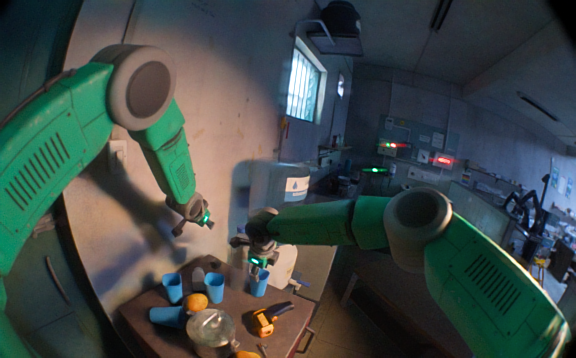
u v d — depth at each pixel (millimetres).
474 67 1557
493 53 1009
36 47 167
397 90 2962
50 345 255
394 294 1204
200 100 675
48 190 104
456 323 133
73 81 103
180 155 333
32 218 88
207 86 681
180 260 770
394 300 1144
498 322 75
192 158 722
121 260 511
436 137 2801
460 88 2359
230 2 597
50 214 366
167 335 439
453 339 705
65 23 212
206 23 557
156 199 614
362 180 2946
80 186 364
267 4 789
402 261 247
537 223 924
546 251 1483
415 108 2889
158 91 190
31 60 173
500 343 58
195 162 741
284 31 1008
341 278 2011
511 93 1443
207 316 449
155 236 635
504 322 69
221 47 667
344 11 1129
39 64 209
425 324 890
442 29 1222
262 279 704
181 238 756
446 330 794
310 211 383
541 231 908
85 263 389
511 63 808
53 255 377
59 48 243
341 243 349
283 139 1375
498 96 1828
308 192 1997
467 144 2534
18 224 70
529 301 57
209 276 628
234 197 1033
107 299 456
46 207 106
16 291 189
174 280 591
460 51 1420
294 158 1640
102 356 505
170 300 555
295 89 1704
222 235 1012
